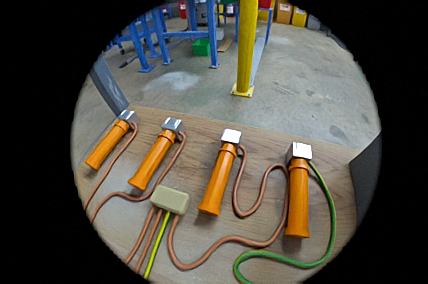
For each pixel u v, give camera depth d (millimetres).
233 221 201
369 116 725
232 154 242
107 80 291
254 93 836
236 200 214
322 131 648
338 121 691
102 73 271
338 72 1062
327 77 988
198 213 208
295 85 896
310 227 191
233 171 249
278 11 2132
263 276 157
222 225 198
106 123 709
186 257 172
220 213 208
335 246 170
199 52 1187
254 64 1032
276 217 202
